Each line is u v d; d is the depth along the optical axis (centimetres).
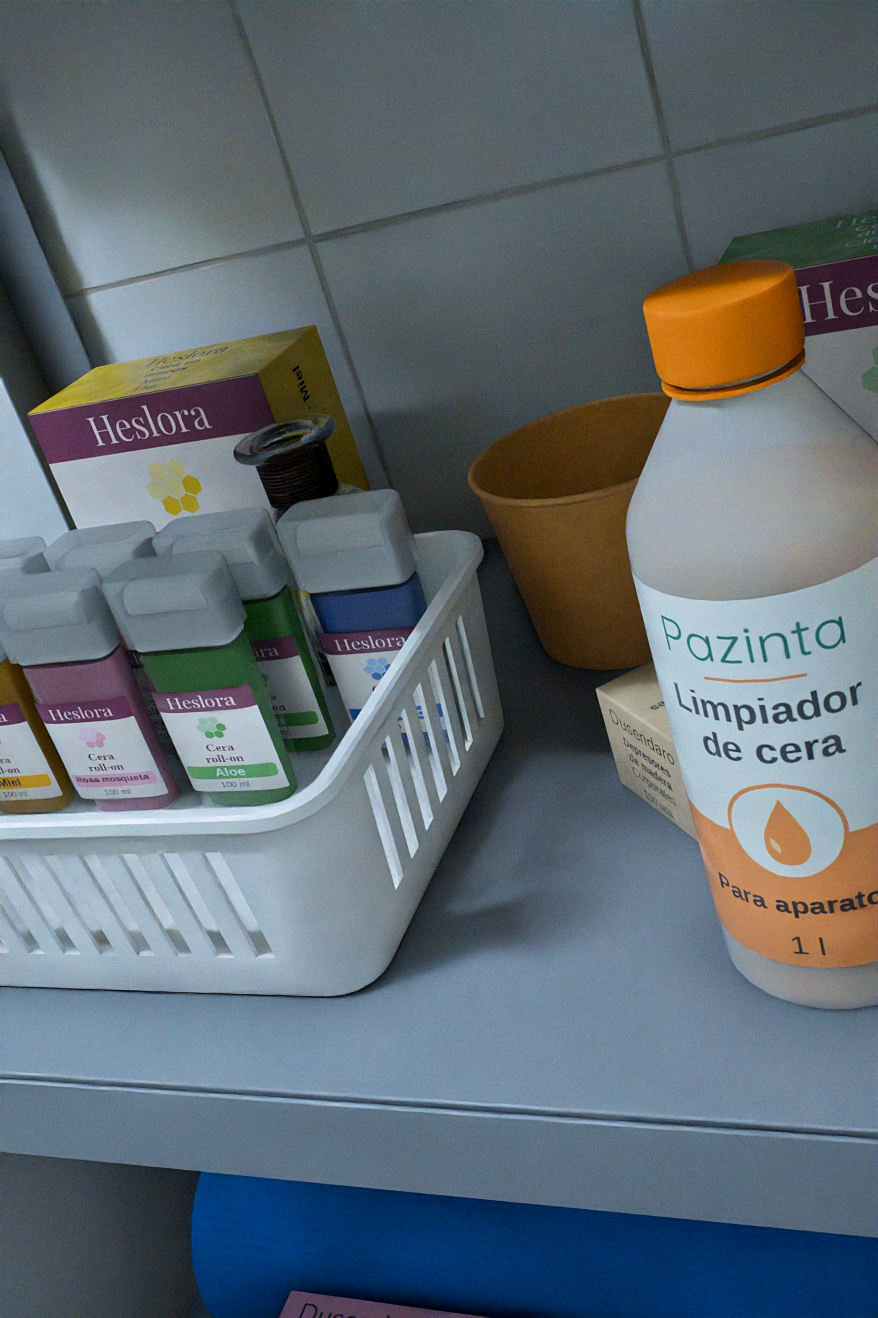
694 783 39.6
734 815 38.5
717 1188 39.8
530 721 60.4
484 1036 44.2
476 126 69.2
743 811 38.2
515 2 65.5
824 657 35.0
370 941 47.0
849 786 36.8
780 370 34.0
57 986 52.7
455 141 69.9
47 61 74.9
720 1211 40.3
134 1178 89.8
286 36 69.9
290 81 71.1
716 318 32.9
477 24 66.6
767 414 34.0
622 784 54.2
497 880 51.1
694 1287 68.0
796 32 62.3
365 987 47.9
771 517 33.8
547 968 46.1
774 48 62.9
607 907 48.0
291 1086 44.7
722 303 32.8
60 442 74.0
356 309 76.6
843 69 62.4
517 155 69.3
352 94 70.4
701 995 43.0
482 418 77.6
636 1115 39.7
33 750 62.3
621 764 53.2
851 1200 38.2
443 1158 43.3
